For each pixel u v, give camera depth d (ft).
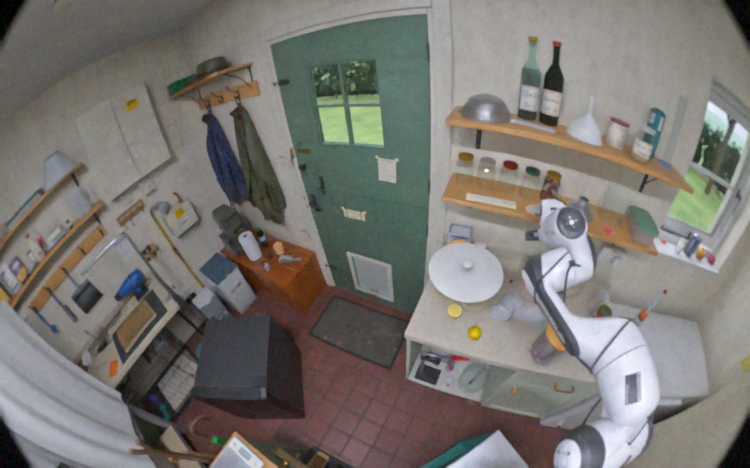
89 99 2.374
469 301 2.440
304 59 3.298
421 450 3.796
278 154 4.975
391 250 5.233
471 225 3.764
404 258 5.203
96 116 2.481
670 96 1.172
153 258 4.910
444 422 4.217
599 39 1.419
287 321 6.631
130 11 1.505
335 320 6.562
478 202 2.859
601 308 2.317
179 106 4.636
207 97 4.746
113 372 2.627
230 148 5.478
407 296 6.059
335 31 2.811
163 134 4.486
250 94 4.142
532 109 2.203
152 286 4.547
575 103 2.054
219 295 7.053
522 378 2.686
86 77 2.082
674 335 1.922
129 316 3.691
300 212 5.901
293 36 3.070
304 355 5.802
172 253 5.460
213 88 4.556
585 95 1.924
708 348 1.264
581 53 1.656
